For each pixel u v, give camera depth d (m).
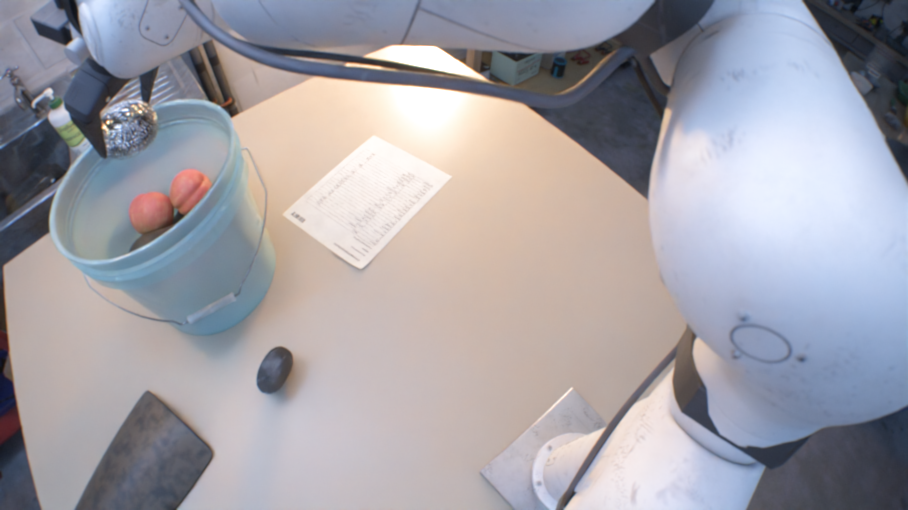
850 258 0.060
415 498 0.533
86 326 0.628
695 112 0.103
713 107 0.097
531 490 0.536
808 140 0.071
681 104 0.117
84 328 0.625
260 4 0.119
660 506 0.173
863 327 0.062
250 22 0.131
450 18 0.099
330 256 0.737
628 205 0.833
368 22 0.113
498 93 0.140
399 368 0.636
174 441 0.514
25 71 0.862
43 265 0.690
